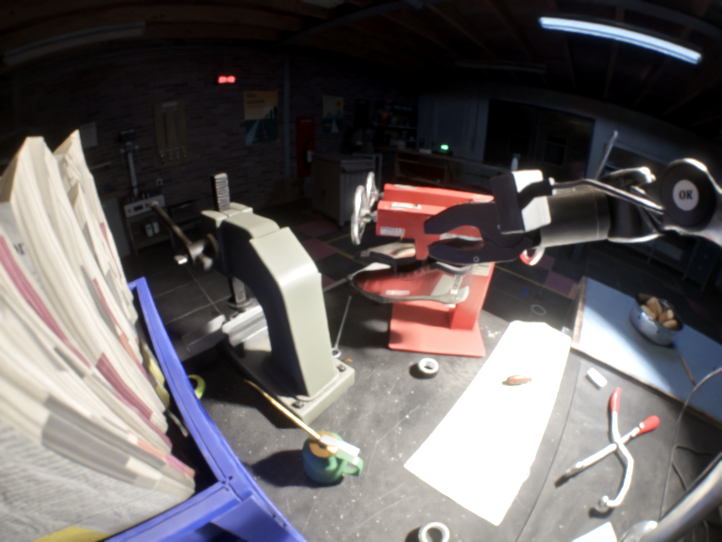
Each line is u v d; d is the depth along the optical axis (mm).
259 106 3673
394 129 6033
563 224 232
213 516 97
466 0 1860
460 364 686
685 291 2504
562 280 2681
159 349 190
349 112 4956
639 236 182
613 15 1035
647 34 834
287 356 537
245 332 658
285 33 3040
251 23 2295
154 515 85
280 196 4657
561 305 2254
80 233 126
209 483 160
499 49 3142
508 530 310
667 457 311
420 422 539
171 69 2491
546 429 488
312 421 536
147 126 2629
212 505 98
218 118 3311
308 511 366
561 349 709
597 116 3578
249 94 3466
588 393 554
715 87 851
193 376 578
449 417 546
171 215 3379
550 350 711
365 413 561
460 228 556
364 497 395
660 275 2938
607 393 540
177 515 87
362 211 594
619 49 1588
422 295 633
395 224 575
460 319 770
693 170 110
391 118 5718
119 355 105
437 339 755
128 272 2524
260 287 493
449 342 744
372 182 743
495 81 4635
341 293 964
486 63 3374
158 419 134
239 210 536
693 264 2585
